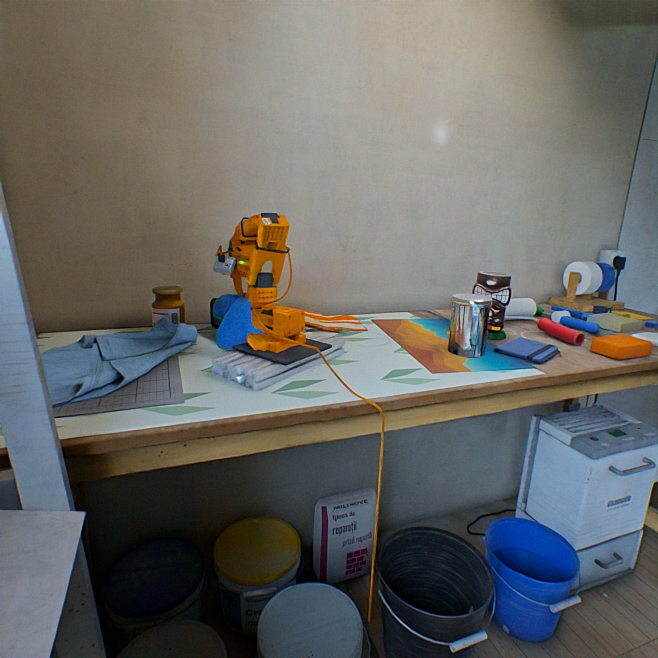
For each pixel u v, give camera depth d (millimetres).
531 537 1297
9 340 443
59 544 457
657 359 959
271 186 1112
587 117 1429
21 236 942
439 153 1263
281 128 1086
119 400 659
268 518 1296
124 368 733
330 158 1150
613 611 1264
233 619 1139
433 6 1151
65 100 913
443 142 1259
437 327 1150
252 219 795
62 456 504
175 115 994
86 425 587
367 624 1191
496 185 1362
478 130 1292
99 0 895
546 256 1511
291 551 1175
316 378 783
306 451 1343
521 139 1355
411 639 988
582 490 1201
